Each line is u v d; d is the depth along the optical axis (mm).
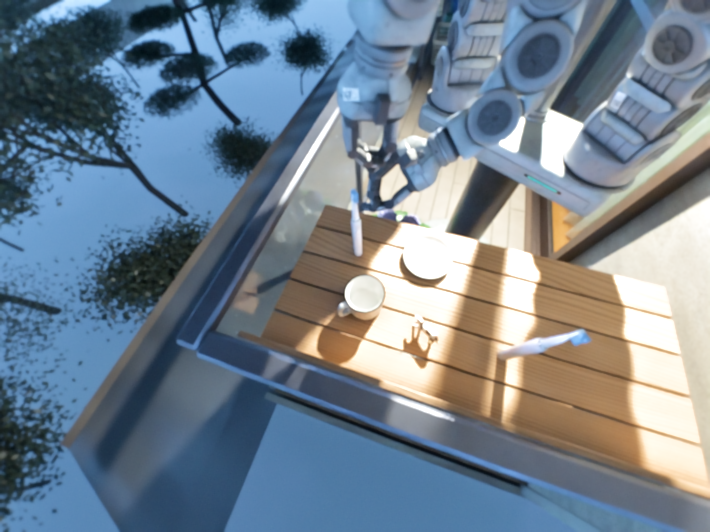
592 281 646
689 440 483
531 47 297
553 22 283
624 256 851
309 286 657
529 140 684
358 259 691
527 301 625
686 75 385
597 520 692
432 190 1744
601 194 592
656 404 514
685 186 705
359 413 397
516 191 1725
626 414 507
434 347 579
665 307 609
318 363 475
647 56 411
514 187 854
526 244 1529
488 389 536
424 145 403
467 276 660
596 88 1318
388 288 650
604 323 595
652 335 579
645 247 782
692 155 654
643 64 433
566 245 1103
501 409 518
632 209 827
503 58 331
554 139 684
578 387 533
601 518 683
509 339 583
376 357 572
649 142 498
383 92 284
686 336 607
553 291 635
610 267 899
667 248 712
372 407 401
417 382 546
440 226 1432
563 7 276
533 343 442
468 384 542
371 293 638
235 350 446
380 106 284
